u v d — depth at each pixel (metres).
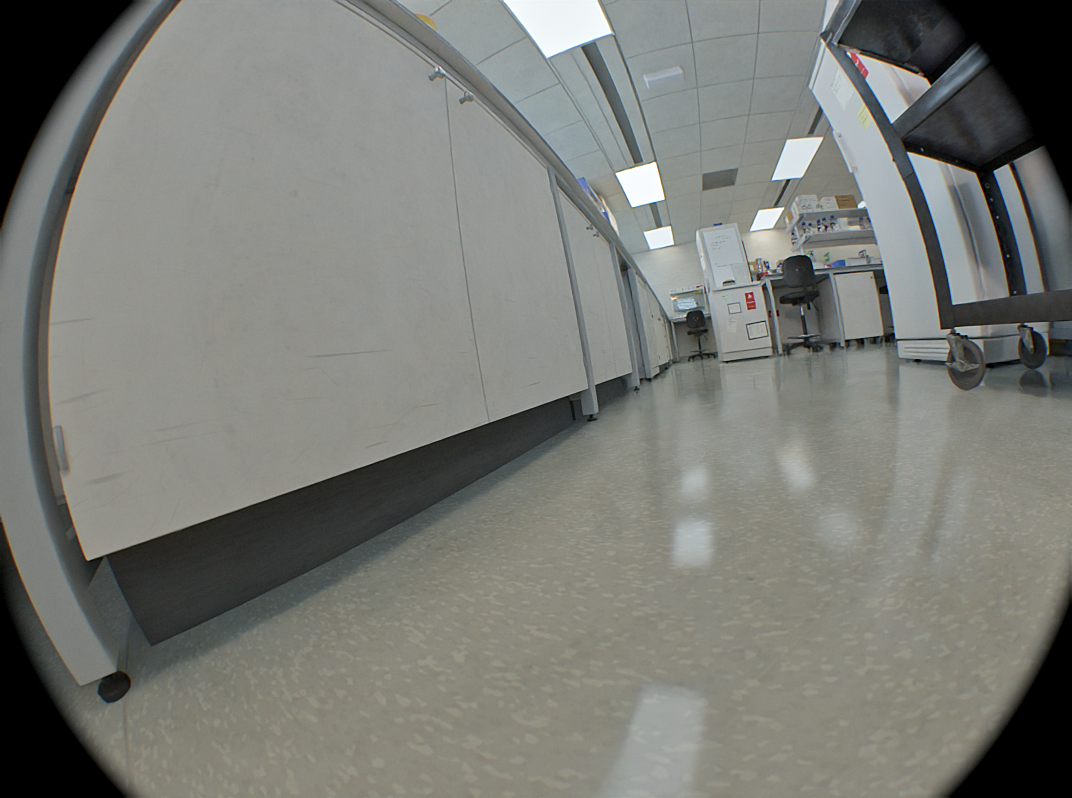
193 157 0.117
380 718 0.104
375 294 0.314
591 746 0.087
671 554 0.229
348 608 0.203
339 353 0.272
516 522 0.349
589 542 0.278
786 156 2.696
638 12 1.107
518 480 0.504
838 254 4.606
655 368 2.484
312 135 0.221
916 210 0.325
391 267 0.334
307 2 0.139
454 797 0.064
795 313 3.186
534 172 0.757
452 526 0.359
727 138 2.574
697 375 1.996
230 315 0.176
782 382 0.998
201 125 0.112
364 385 0.296
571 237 1.024
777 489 0.279
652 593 0.189
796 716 0.066
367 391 0.299
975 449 0.148
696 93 1.927
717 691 0.099
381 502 0.362
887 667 0.059
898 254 0.698
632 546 0.256
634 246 6.358
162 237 0.114
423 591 0.229
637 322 2.193
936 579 0.078
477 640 0.170
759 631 0.125
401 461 0.400
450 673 0.141
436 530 0.352
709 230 3.396
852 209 2.301
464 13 1.071
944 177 0.301
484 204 0.522
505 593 0.220
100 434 0.080
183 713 0.055
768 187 3.592
